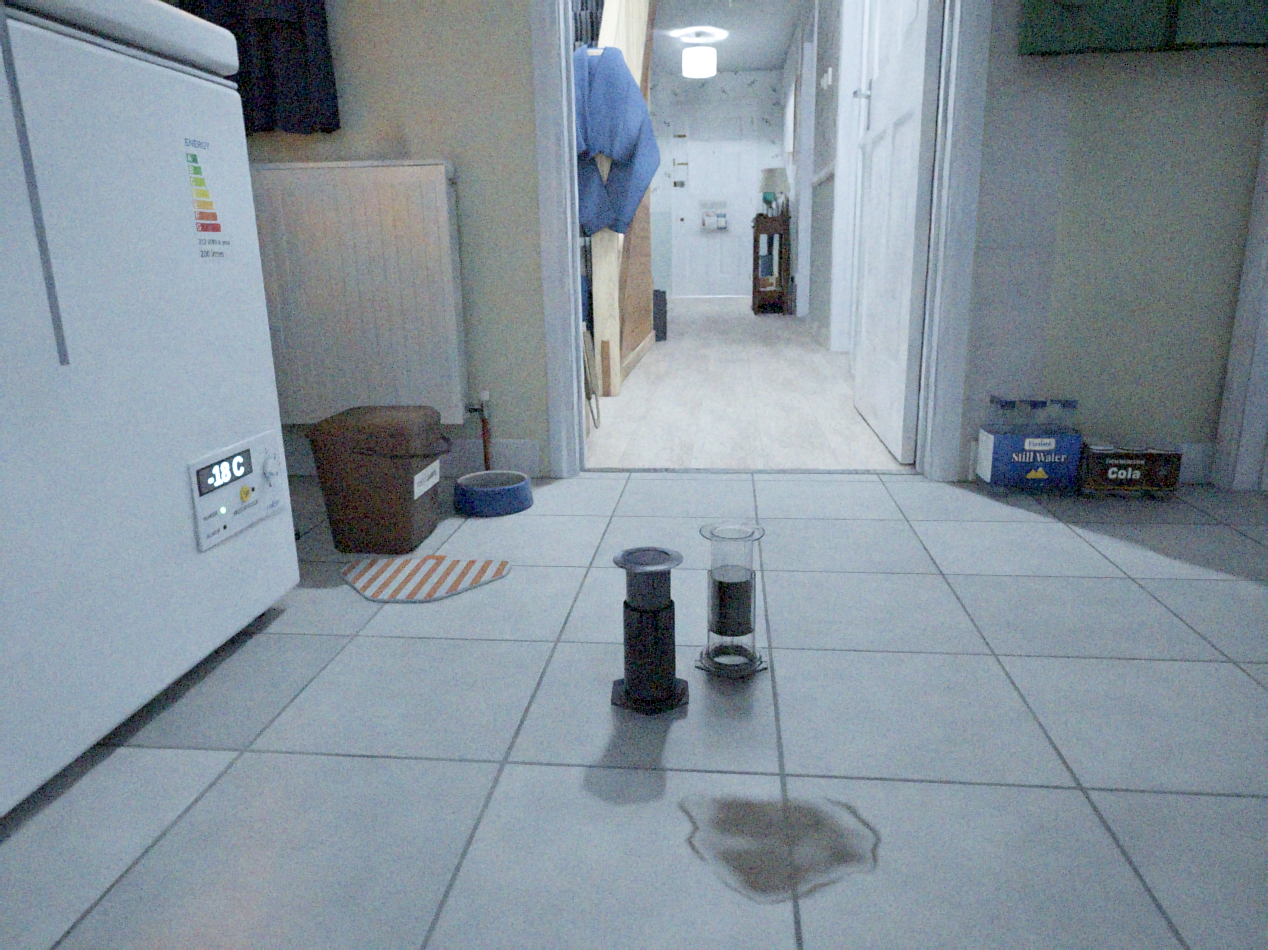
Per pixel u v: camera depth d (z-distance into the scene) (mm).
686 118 9475
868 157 2756
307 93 1928
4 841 848
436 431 1717
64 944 719
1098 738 986
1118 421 2003
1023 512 1814
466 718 1054
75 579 917
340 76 1993
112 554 972
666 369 4065
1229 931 709
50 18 899
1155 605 1341
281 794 912
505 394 2140
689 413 2971
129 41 1010
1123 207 1890
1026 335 1977
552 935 718
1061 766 935
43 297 872
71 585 912
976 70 1839
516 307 2084
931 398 2050
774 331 5784
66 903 764
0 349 821
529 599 1410
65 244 900
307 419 2105
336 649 1245
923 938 707
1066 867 784
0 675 824
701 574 1504
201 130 1129
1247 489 1939
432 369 2037
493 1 1919
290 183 1967
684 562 1563
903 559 1557
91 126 935
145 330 1024
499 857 811
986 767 936
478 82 1965
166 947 713
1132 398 1987
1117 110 1844
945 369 2004
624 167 3111
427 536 1734
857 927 720
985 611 1331
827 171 4764
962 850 809
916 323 2117
